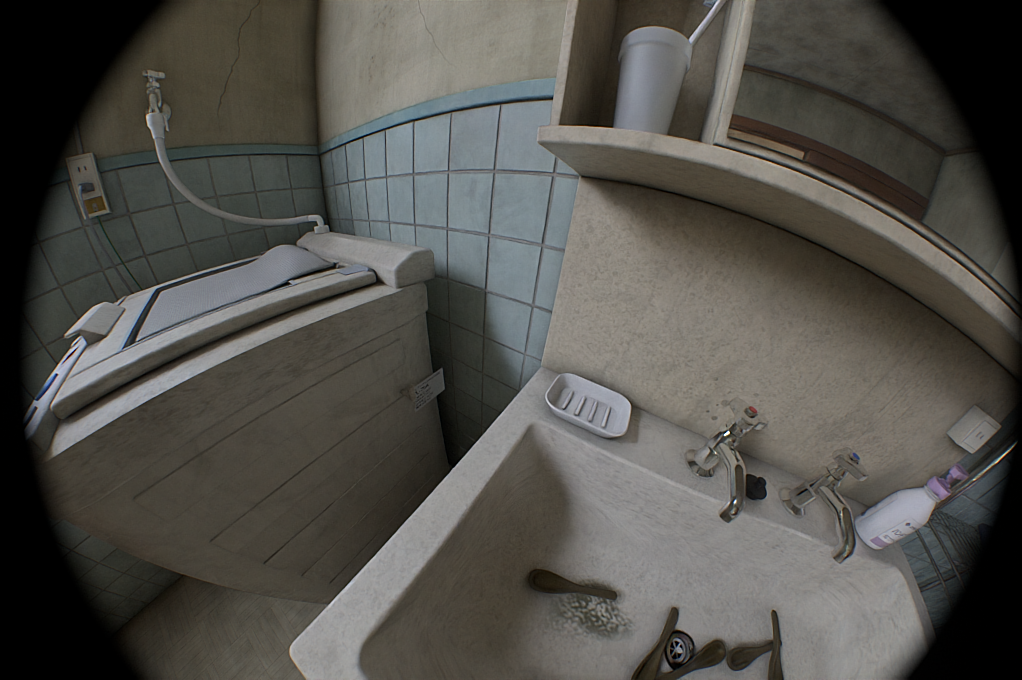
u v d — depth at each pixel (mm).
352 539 387
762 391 249
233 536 169
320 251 429
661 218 234
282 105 350
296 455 248
